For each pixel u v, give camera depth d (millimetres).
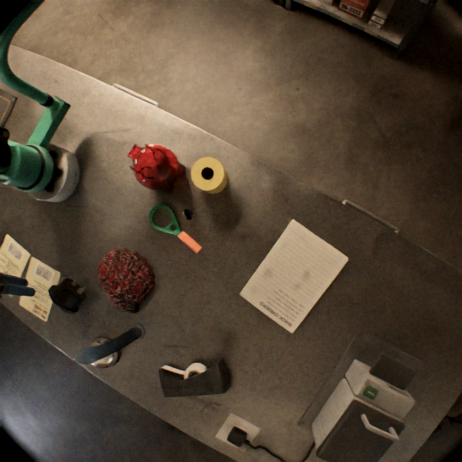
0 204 689
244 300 619
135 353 649
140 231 644
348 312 595
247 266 618
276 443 614
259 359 617
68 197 664
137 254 640
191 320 633
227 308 623
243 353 620
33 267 677
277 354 612
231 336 623
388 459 584
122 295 609
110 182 651
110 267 625
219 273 625
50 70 670
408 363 577
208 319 628
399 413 498
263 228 613
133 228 646
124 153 647
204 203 627
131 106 644
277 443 614
